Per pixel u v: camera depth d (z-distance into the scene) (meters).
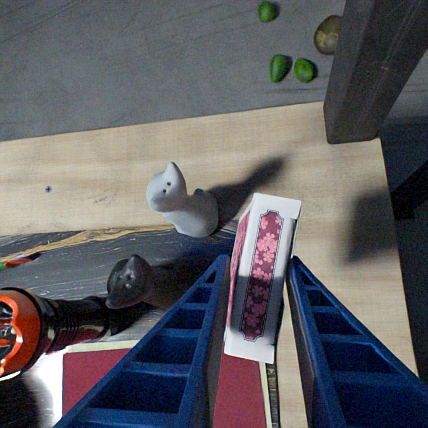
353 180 0.327
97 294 0.349
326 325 0.109
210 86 1.187
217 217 0.329
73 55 1.343
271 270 0.138
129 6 1.345
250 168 0.351
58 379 0.337
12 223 0.393
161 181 0.249
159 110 1.206
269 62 1.162
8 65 1.401
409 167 0.991
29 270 0.371
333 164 0.334
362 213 0.318
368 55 0.208
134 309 0.338
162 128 0.382
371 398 0.079
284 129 0.353
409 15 0.179
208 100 1.175
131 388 0.087
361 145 0.333
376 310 0.297
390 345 0.289
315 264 0.316
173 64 1.239
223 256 0.159
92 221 0.373
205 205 0.308
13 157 0.414
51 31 1.397
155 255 0.347
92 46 1.335
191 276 0.323
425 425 0.075
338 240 0.317
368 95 0.251
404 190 0.810
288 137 0.350
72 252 0.366
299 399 0.293
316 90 1.104
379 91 0.246
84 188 0.384
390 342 0.289
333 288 0.308
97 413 0.072
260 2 1.226
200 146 0.368
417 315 0.900
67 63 1.340
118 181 0.378
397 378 0.079
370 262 0.307
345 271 0.310
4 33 1.446
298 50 1.151
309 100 1.101
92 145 0.396
